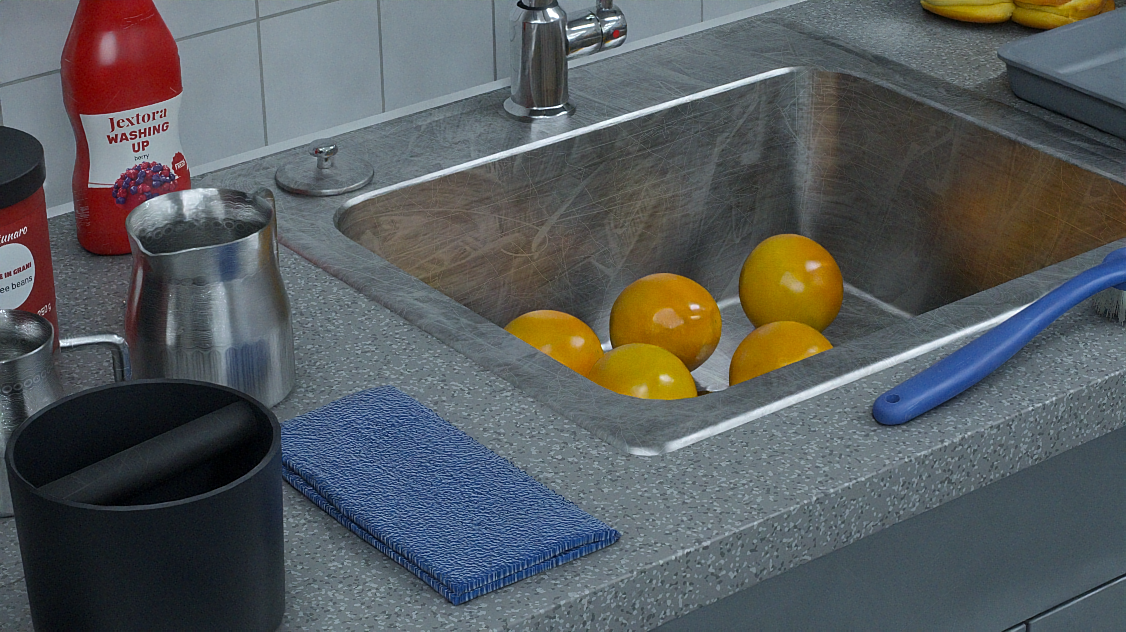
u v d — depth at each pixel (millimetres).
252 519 1354
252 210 1640
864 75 2096
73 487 1346
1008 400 1624
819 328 2048
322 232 1851
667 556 1473
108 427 1438
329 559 1477
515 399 1637
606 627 1461
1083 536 1758
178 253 1567
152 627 1349
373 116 2030
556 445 1586
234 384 1607
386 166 1951
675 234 2088
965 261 2048
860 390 1639
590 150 2016
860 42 2162
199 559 1340
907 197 2084
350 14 1987
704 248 2110
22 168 1635
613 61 2123
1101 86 2062
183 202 1647
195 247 1662
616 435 1587
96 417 1433
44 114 1862
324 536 1499
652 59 2130
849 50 2138
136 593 1339
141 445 1379
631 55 2134
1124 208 1909
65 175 1889
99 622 1350
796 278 2030
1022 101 2045
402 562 1467
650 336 1981
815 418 1609
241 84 1950
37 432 1405
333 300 1763
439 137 1997
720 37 2170
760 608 1592
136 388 1435
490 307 2000
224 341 1594
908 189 2081
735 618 1582
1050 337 1697
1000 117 2012
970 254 2042
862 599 1646
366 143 1989
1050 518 1730
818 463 1561
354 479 1532
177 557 1334
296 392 1650
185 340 1592
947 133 2034
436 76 2053
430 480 1532
